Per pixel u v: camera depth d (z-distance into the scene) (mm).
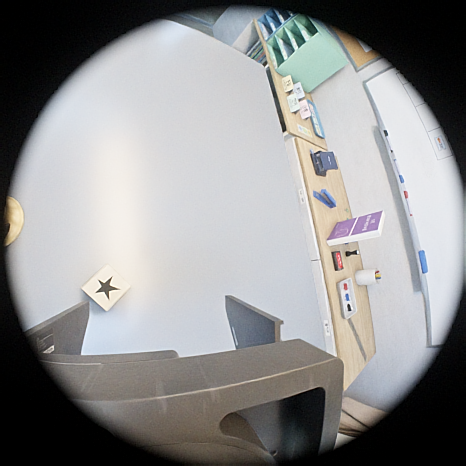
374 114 1015
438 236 819
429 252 853
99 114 365
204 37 606
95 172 346
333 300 859
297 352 59
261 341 96
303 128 1105
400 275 970
